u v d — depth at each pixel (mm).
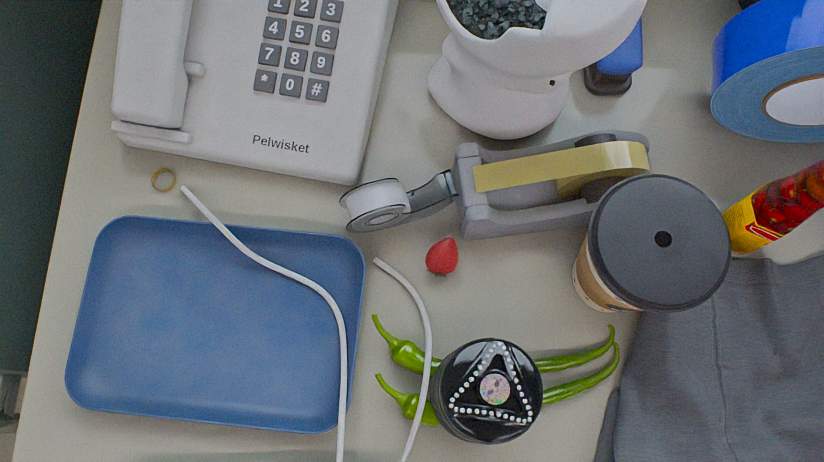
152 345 464
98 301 468
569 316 472
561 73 382
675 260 369
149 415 436
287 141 482
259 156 484
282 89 478
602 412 454
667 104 518
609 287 370
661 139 510
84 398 444
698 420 429
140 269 479
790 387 454
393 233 489
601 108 517
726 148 508
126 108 457
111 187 498
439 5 396
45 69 586
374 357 464
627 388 449
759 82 432
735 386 443
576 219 464
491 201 473
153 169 502
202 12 485
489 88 447
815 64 403
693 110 516
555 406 455
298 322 469
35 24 567
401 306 474
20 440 449
